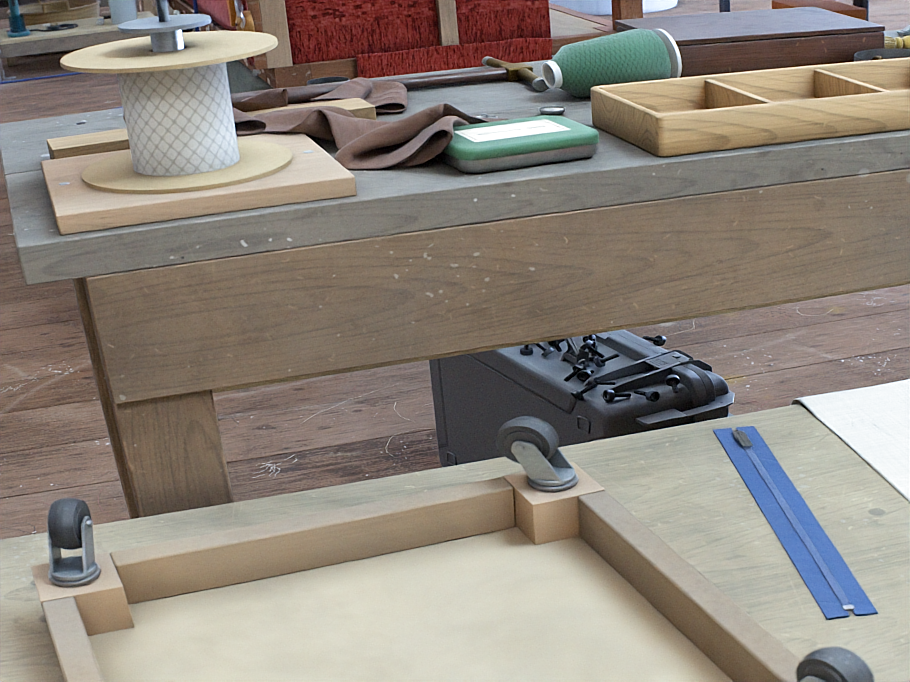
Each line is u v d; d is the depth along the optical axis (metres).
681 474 1.097
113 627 0.906
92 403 2.649
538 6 3.084
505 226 1.077
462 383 2.112
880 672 0.834
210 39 1.071
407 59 3.023
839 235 1.165
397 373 2.707
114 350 1.034
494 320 1.110
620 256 1.116
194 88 1.028
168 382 1.057
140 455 1.088
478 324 1.108
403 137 1.124
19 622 0.941
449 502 0.985
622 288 1.129
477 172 1.079
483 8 3.053
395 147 1.157
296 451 2.416
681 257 1.132
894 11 6.398
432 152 1.096
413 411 2.541
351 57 3.021
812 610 0.906
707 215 1.121
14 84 5.809
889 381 2.540
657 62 1.292
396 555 0.986
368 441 2.437
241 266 1.033
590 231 1.099
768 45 1.336
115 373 1.042
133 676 0.858
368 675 0.850
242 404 2.610
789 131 1.120
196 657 0.876
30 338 2.987
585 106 1.282
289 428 2.502
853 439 1.132
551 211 1.083
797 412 1.188
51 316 3.108
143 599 0.940
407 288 1.077
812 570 0.950
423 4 3.017
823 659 0.696
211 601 0.939
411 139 1.175
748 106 1.101
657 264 1.128
